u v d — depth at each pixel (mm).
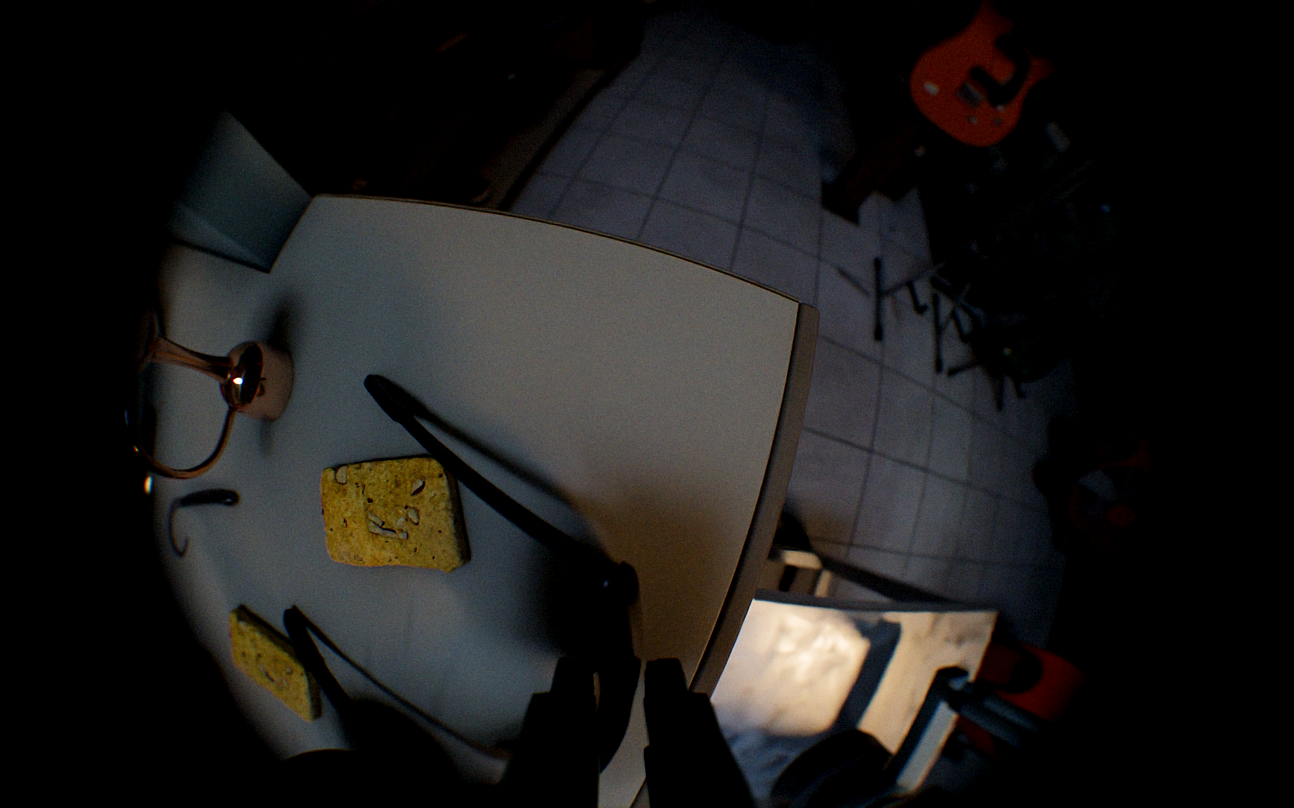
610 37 958
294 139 453
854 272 1110
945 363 1089
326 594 99
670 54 1330
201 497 86
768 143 1211
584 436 127
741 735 241
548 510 121
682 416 132
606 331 136
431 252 136
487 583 113
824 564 764
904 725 247
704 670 112
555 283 138
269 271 136
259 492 102
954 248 1014
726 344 139
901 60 1000
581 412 129
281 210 121
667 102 1213
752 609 272
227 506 92
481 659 105
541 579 115
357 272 130
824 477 952
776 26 1497
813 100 1358
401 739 87
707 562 122
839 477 956
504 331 132
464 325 131
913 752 166
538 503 121
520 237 141
